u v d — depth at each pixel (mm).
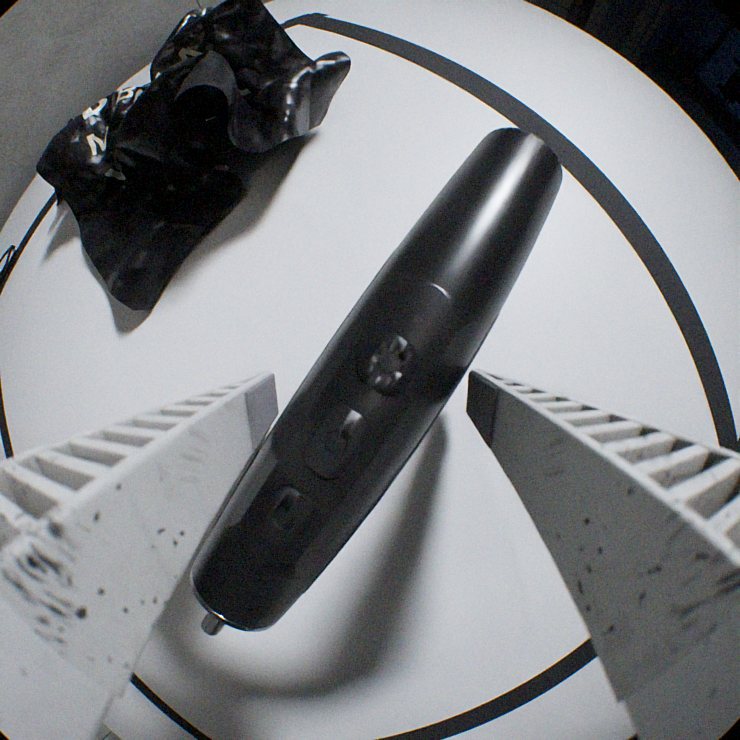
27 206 193
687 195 122
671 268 120
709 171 120
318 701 112
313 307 134
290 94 101
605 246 126
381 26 162
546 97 139
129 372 140
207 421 62
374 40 158
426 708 106
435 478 123
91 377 143
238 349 135
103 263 140
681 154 125
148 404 137
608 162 130
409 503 123
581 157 132
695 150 124
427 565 119
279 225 140
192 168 133
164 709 113
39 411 148
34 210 186
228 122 87
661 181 126
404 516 123
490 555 117
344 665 115
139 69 240
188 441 53
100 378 142
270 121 106
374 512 124
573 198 130
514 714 97
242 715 112
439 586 117
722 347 110
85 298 150
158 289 138
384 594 119
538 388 76
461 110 141
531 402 64
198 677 118
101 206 152
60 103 168
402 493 124
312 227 138
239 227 142
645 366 118
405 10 167
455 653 111
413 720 105
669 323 118
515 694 101
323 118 140
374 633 117
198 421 58
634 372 118
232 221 143
